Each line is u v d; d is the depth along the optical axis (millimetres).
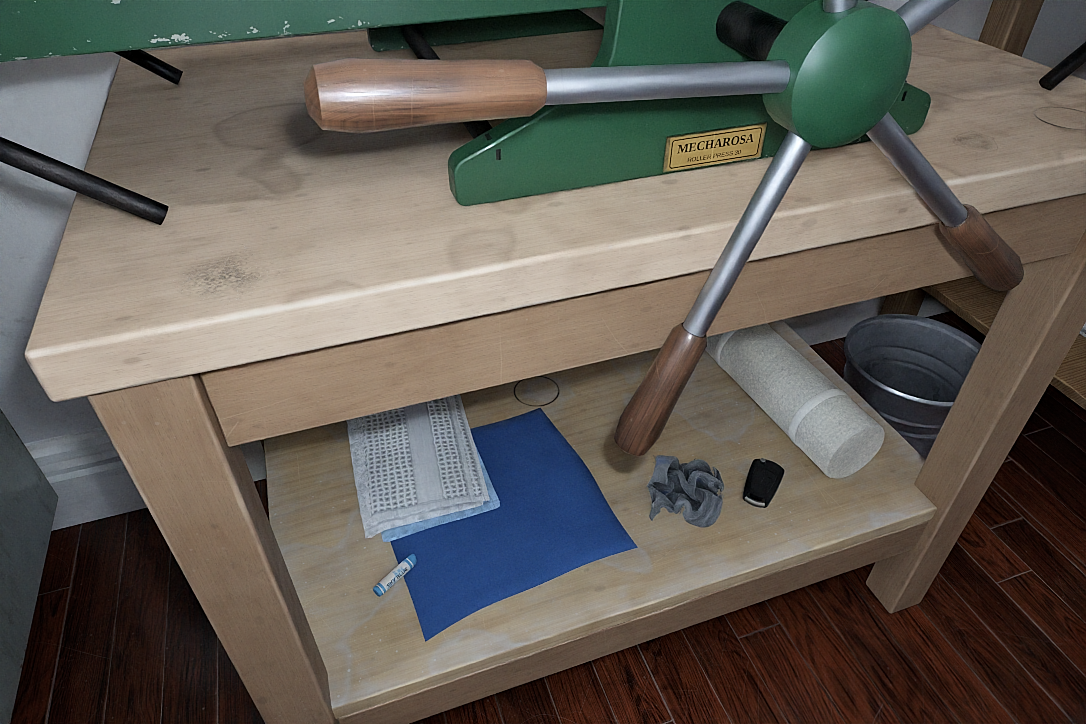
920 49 749
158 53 734
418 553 834
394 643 749
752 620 1013
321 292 402
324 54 733
